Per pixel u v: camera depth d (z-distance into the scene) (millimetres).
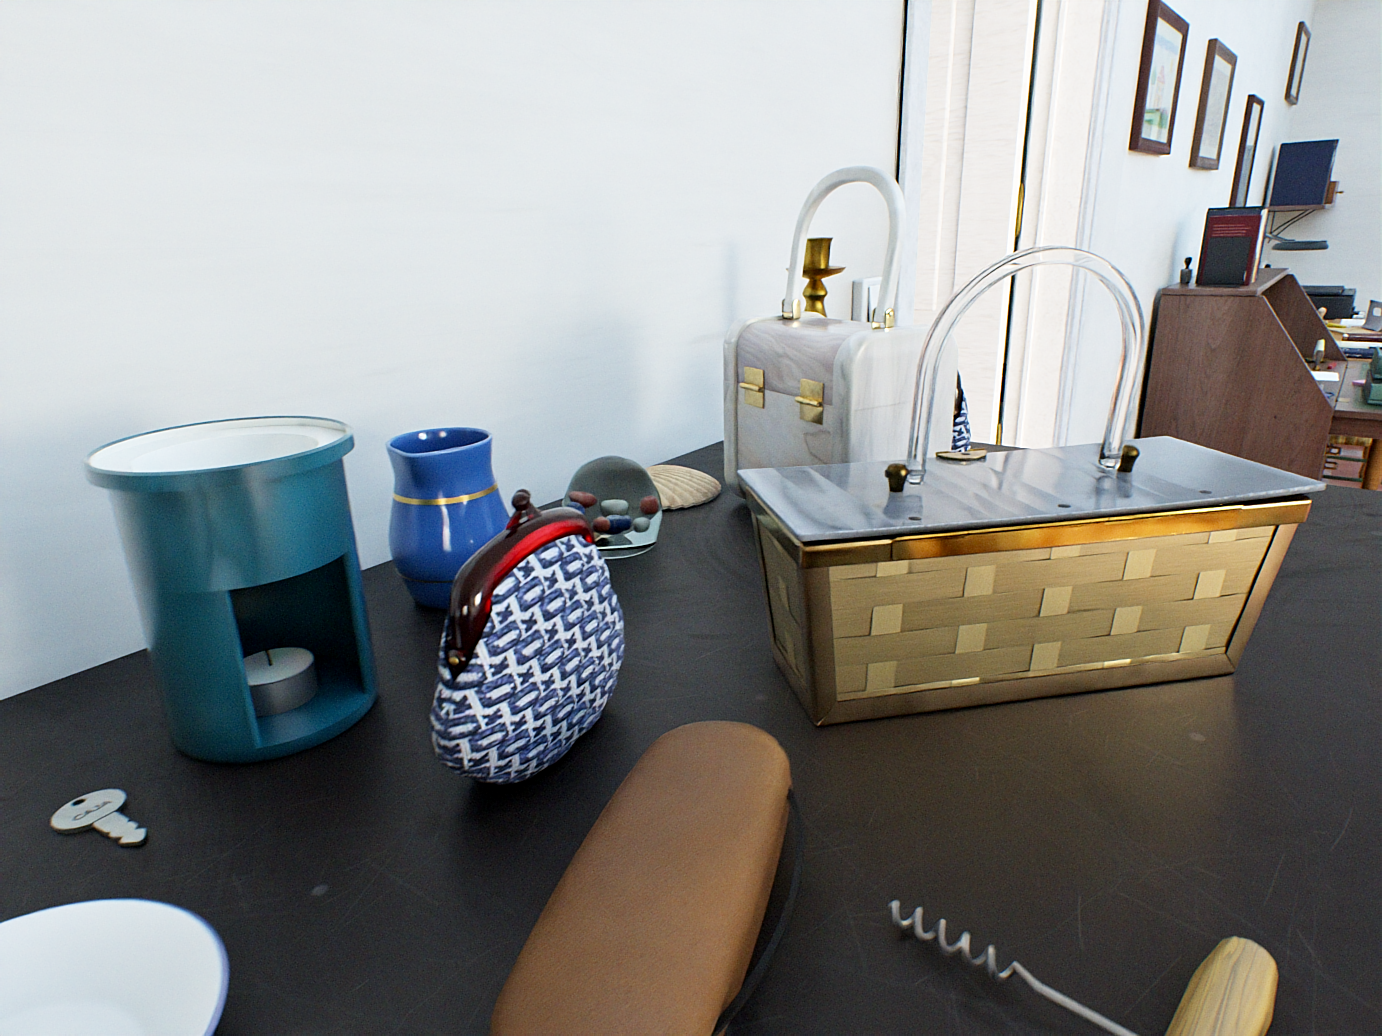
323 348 567
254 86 507
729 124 868
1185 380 2720
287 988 268
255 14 501
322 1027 254
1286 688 416
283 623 451
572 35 689
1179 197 2761
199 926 260
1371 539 595
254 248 522
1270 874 302
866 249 1146
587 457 786
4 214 427
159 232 481
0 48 416
